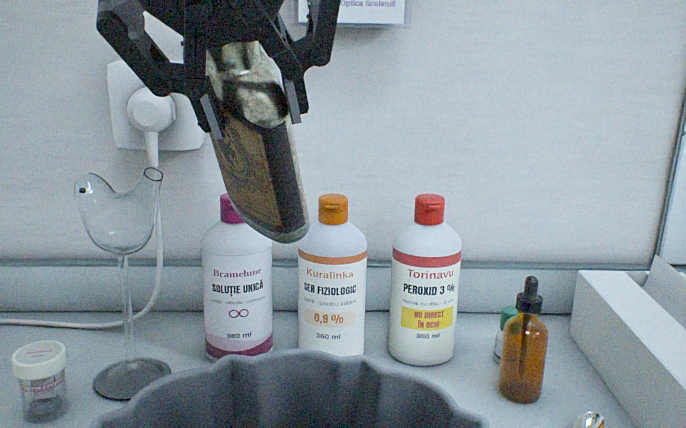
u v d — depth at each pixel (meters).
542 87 0.691
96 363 0.649
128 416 0.419
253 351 0.643
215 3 0.353
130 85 0.630
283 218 0.478
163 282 0.736
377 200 0.727
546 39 0.675
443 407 0.443
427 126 0.701
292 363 0.489
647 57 0.684
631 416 0.583
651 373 0.548
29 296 0.737
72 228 0.727
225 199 0.605
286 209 0.474
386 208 0.730
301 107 0.424
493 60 0.680
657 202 0.736
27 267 0.726
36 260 0.730
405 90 0.688
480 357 0.672
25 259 0.733
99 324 0.708
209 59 0.417
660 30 0.676
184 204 0.722
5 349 0.672
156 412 0.445
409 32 0.669
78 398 0.595
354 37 0.669
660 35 0.677
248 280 0.617
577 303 0.702
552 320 0.751
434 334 0.640
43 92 0.679
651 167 0.723
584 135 0.709
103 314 0.743
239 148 0.450
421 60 0.678
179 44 0.667
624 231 0.746
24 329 0.710
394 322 0.650
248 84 0.417
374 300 0.751
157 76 0.381
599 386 0.631
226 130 0.449
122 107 0.637
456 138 0.706
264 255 0.621
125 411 0.418
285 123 0.435
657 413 0.539
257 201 0.477
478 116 0.699
